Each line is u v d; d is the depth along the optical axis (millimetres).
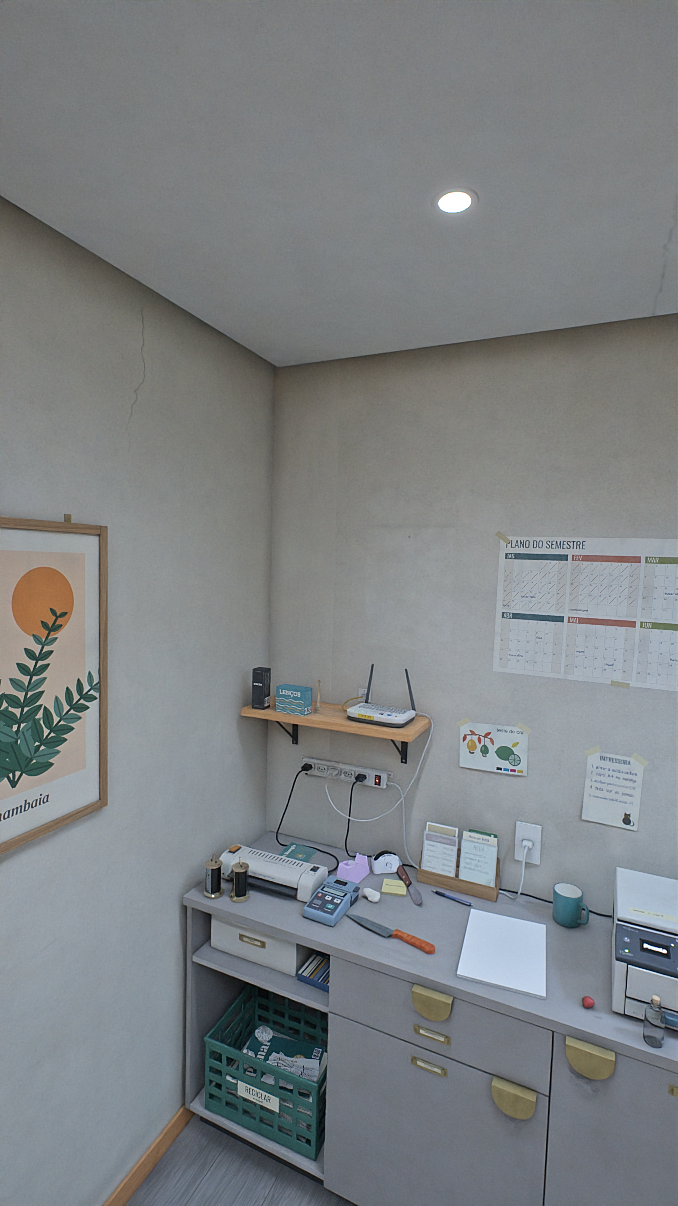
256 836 2160
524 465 1751
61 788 1345
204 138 950
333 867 1949
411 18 732
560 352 1693
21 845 1273
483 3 710
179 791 1746
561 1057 1312
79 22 751
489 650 1824
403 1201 1499
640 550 1631
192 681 1773
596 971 1477
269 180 1050
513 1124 1366
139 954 1629
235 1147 1785
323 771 2063
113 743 1498
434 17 730
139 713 1577
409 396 1890
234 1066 1846
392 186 1057
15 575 1211
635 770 1666
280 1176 1704
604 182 1031
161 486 1605
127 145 971
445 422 1845
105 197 1113
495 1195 1394
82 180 1065
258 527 2057
